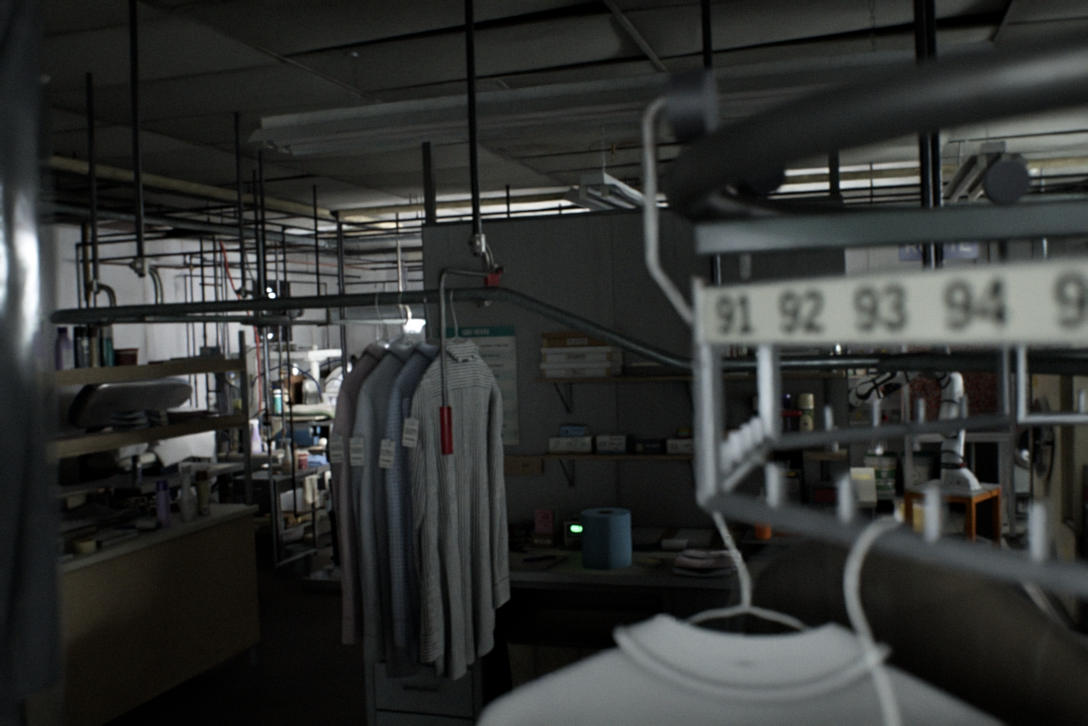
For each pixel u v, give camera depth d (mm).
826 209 913
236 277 10387
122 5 2827
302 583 7184
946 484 5464
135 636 4563
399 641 2233
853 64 2963
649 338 4384
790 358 2179
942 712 696
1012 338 411
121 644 4472
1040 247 9058
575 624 4365
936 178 2077
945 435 5409
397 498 2219
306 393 10120
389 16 3049
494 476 2604
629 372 4223
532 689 803
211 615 5112
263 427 8060
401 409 2243
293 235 7340
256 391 10097
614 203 5228
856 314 488
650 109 602
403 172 6120
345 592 2291
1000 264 415
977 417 972
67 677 4151
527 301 2348
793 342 529
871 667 701
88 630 4280
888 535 472
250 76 3713
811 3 3094
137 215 2669
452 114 3267
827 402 4119
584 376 4245
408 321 7626
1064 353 2013
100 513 5208
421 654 2198
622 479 4446
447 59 3594
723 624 3615
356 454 2217
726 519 4317
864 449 9596
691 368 2241
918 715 699
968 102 387
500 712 809
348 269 12665
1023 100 374
